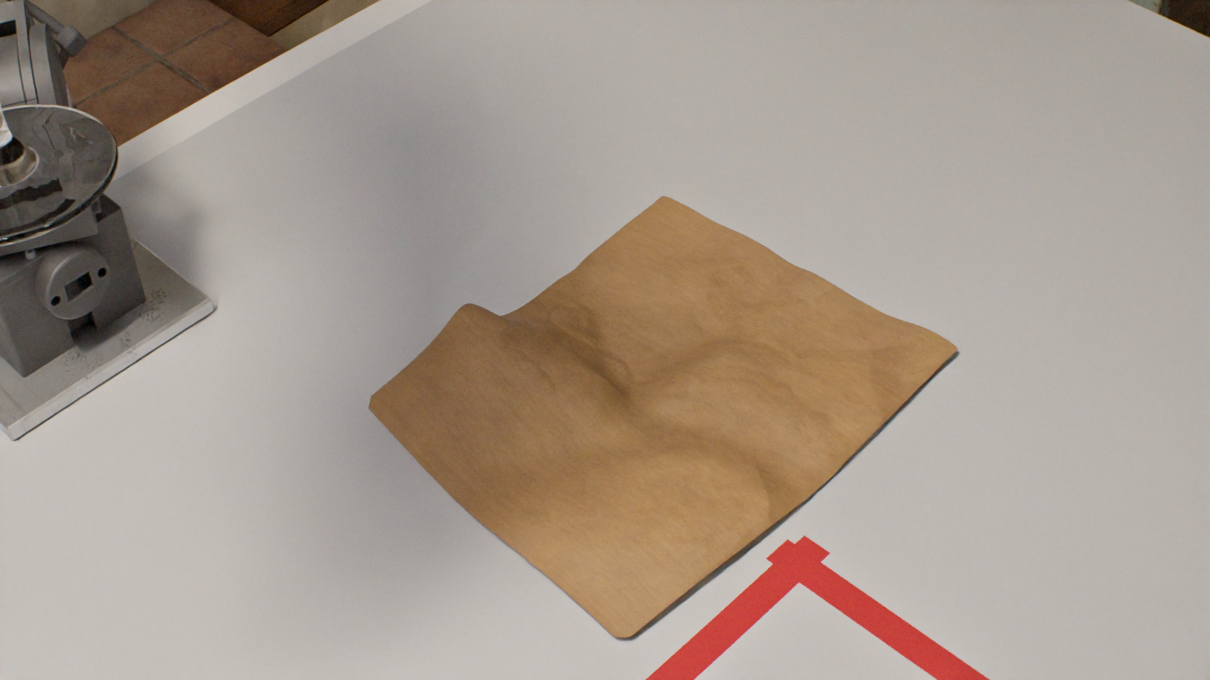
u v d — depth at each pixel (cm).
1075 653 73.8
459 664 74.8
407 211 98.2
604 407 84.5
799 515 80.5
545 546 78.4
